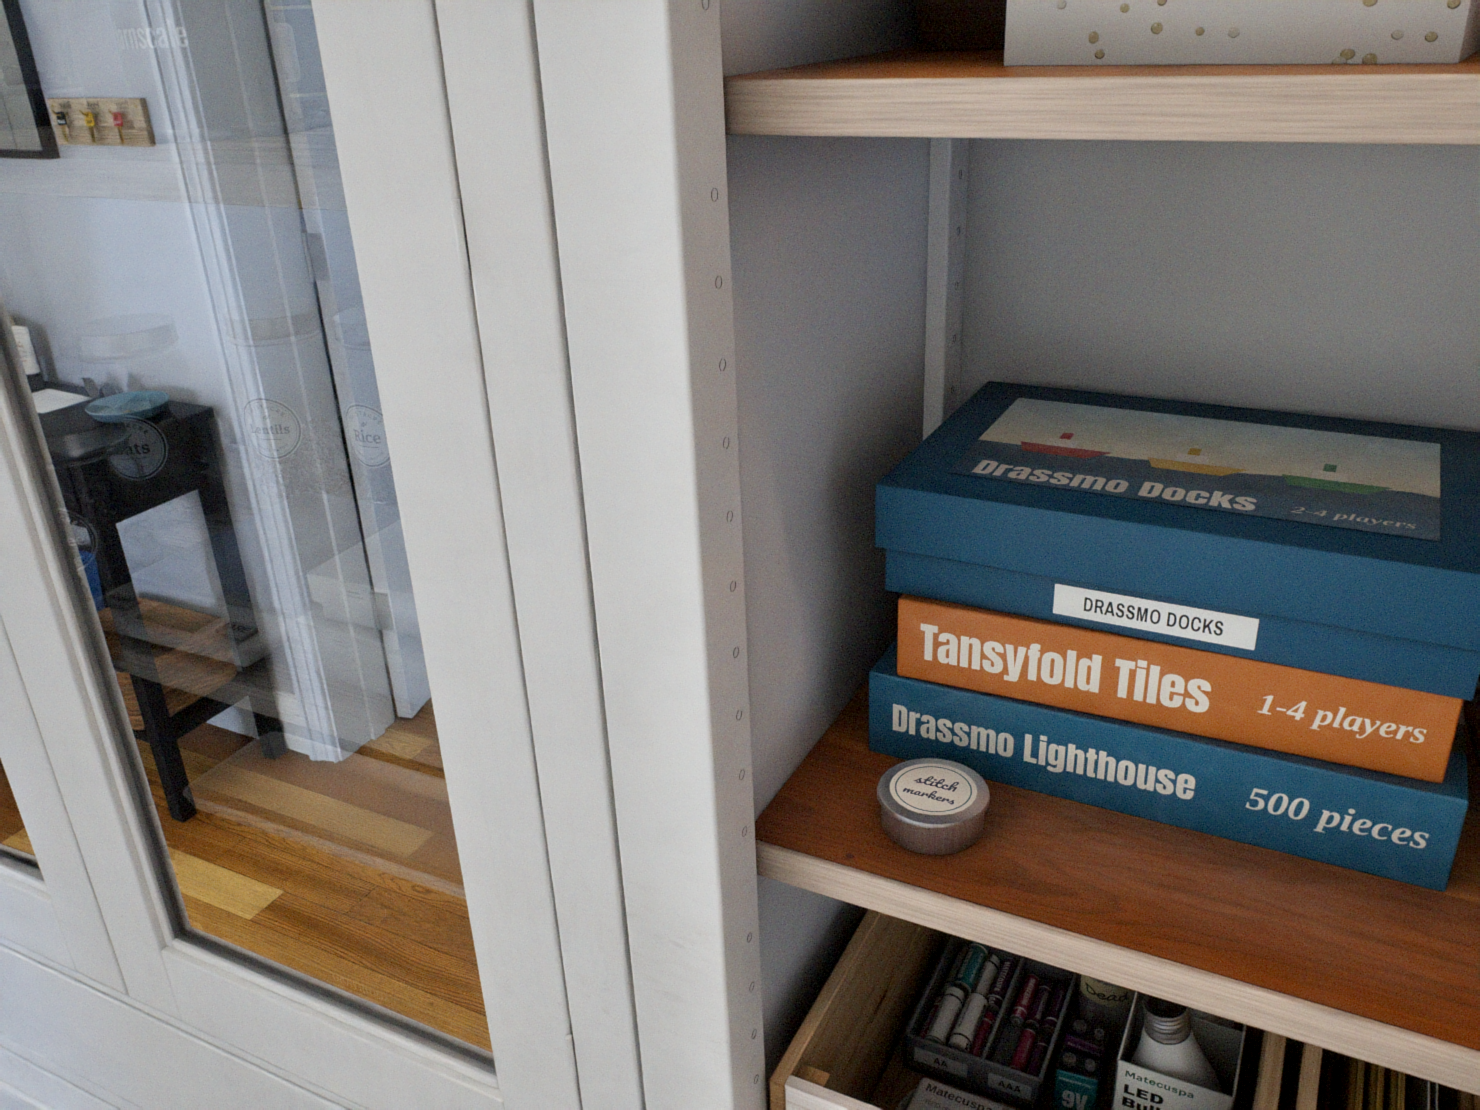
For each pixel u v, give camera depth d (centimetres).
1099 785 59.3
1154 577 54.1
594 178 43.0
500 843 60.6
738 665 52.5
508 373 48.3
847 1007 71.0
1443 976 49.1
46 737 77.9
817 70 46.9
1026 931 52.9
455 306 48.2
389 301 49.7
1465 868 54.9
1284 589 51.6
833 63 51.0
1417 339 63.0
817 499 60.7
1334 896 53.5
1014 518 56.1
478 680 56.5
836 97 42.1
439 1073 72.2
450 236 47.0
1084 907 53.5
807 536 60.3
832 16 53.2
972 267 72.2
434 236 47.3
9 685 77.5
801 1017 71.6
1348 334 64.3
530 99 42.9
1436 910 52.5
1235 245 65.2
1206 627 54.3
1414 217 60.9
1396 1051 46.9
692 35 40.9
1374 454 59.8
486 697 56.7
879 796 58.2
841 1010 70.0
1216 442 62.2
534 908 61.5
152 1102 93.3
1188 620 54.5
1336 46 39.1
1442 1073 46.3
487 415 50.0
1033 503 56.0
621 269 44.0
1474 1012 47.3
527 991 64.6
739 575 51.1
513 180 44.6
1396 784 52.6
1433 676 50.5
